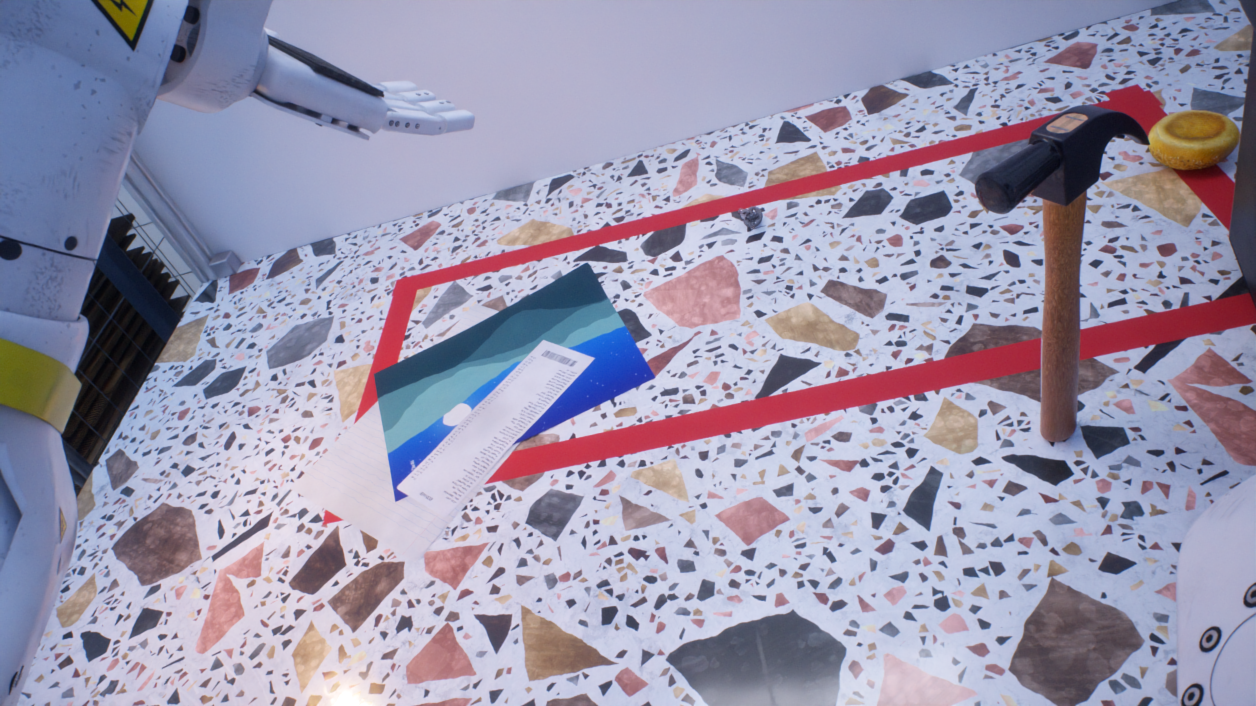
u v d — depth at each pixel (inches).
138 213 98.63
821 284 35.10
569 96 45.10
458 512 32.12
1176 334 28.18
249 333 45.98
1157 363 27.62
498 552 30.22
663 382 33.80
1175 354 27.66
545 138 46.69
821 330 33.22
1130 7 42.11
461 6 42.02
